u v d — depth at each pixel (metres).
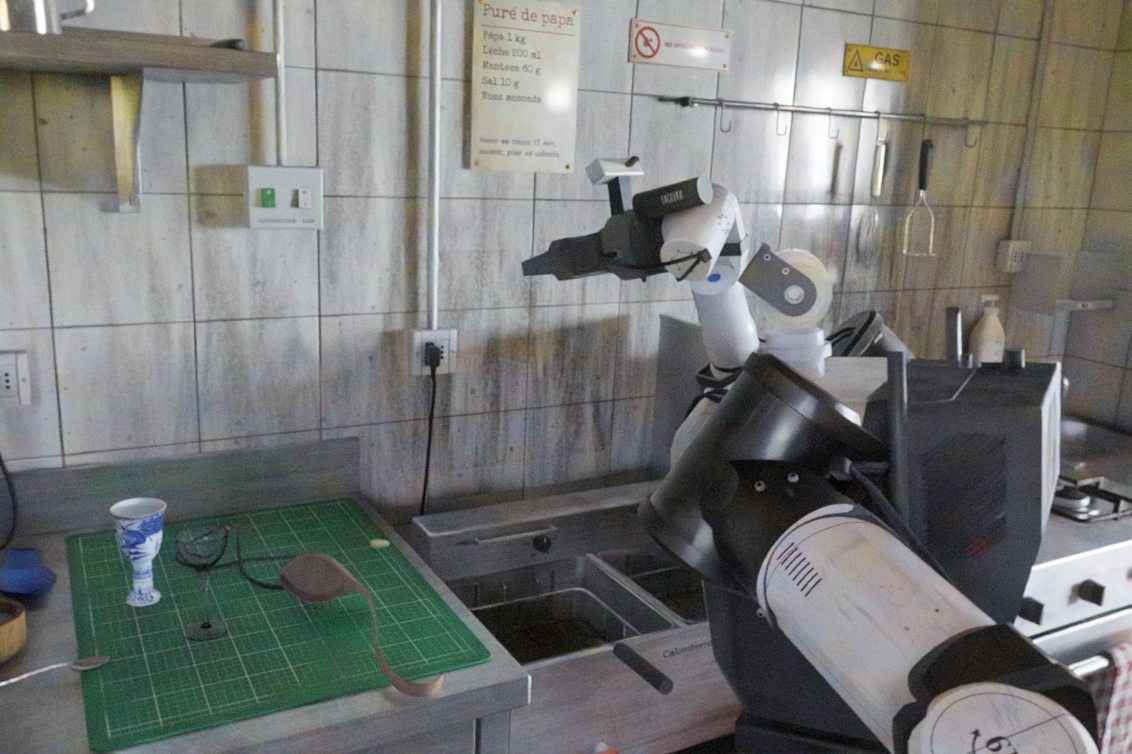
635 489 1.746
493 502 1.902
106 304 1.483
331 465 1.691
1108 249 2.566
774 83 2.004
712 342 1.271
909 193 2.265
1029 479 0.702
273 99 1.534
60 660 1.140
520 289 1.825
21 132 1.379
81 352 1.482
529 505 1.644
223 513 1.601
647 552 1.714
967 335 2.481
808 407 0.626
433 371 1.698
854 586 0.539
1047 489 0.746
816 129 2.086
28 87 1.371
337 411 1.703
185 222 1.512
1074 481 1.912
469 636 1.231
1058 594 1.642
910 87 2.191
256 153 1.540
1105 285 2.542
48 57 1.113
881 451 0.663
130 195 1.427
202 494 1.593
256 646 1.184
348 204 1.630
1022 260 2.456
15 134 1.376
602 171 1.202
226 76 1.279
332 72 1.568
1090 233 2.606
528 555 1.597
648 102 1.868
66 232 1.435
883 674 0.505
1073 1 2.390
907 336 2.373
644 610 1.488
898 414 0.701
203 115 1.490
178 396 1.566
